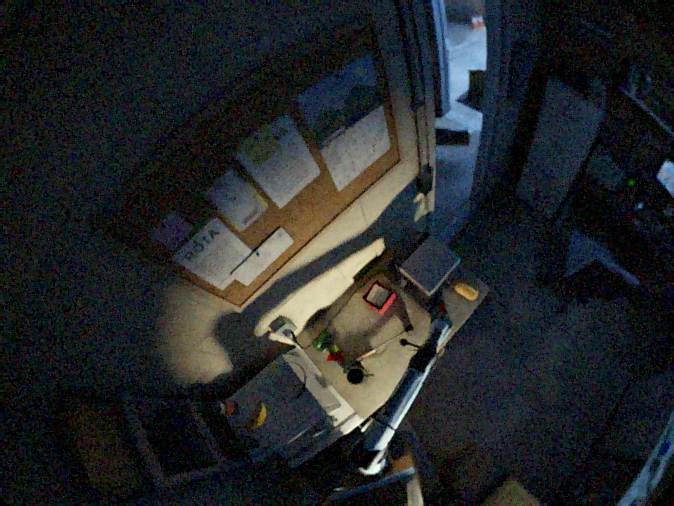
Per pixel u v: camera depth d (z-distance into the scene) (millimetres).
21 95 118
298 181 653
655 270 797
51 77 153
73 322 412
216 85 386
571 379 1247
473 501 901
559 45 968
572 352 1342
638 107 626
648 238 813
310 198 723
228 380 1113
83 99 228
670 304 752
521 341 1580
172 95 344
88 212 345
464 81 3165
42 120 183
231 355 990
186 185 462
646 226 846
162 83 317
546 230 1867
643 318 1039
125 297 507
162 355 711
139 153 367
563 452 962
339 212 849
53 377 396
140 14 201
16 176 183
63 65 159
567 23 728
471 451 1254
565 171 1403
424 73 674
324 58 464
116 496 342
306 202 722
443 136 2282
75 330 424
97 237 367
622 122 883
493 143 1535
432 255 933
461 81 3181
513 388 1441
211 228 566
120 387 639
